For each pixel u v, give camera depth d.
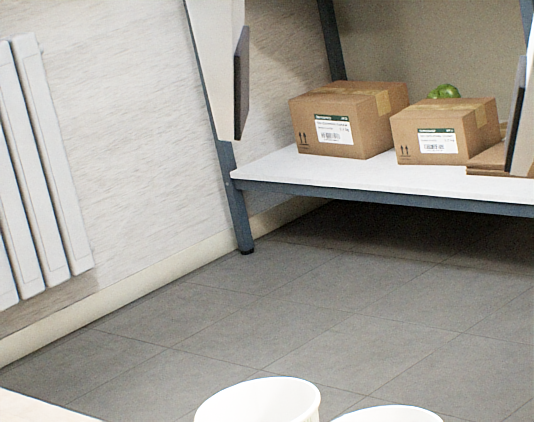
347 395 2.766
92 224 3.502
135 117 3.572
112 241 3.552
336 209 4.015
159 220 3.657
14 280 3.243
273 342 3.121
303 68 3.996
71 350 3.344
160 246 3.667
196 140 3.727
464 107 3.317
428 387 2.723
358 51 3.993
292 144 3.851
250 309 3.359
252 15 3.836
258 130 3.888
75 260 3.339
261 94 3.885
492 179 3.136
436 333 2.976
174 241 3.701
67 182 3.301
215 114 0.389
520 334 2.878
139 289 3.613
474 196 3.072
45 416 1.141
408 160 3.390
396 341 2.980
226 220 3.829
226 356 3.099
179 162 3.690
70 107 3.424
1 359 3.326
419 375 2.786
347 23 3.985
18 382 3.212
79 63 3.432
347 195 3.395
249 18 3.829
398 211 3.872
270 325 3.228
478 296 3.132
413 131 3.346
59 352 3.347
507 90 3.638
